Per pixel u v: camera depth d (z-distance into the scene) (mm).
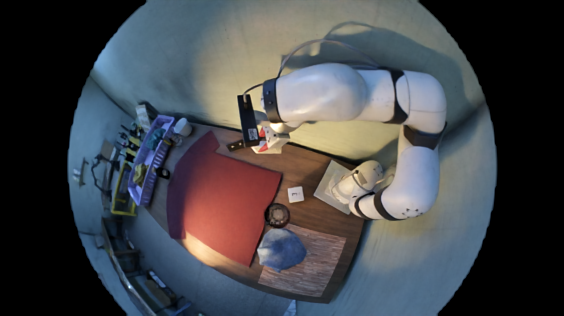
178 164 644
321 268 449
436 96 50
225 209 553
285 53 225
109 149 833
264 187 580
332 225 514
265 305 914
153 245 1123
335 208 537
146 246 1096
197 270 1061
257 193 572
